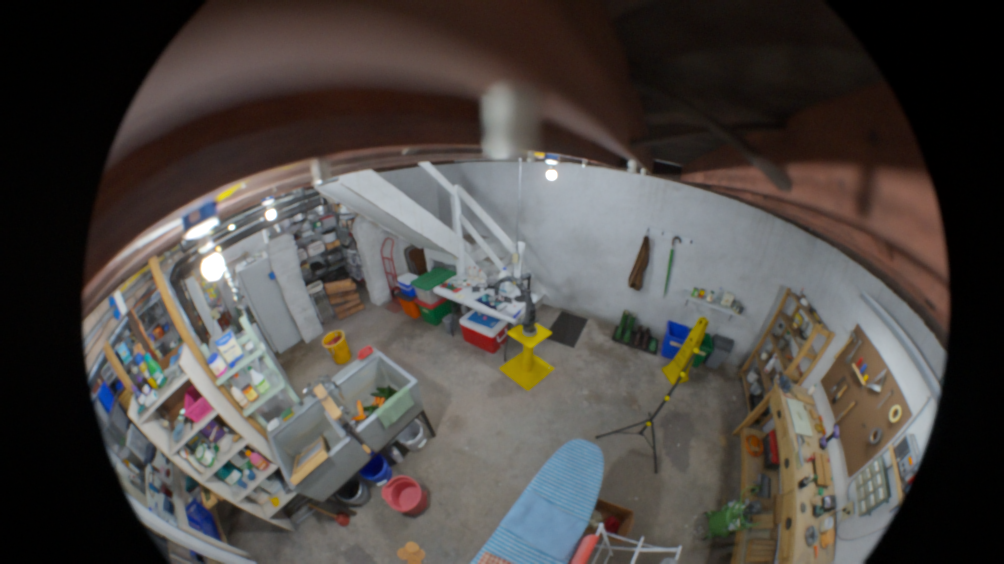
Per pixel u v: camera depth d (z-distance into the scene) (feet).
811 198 0.557
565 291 12.571
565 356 10.057
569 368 9.477
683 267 8.773
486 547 2.432
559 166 9.622
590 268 11.230
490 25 0.196
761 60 0.311
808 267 5.116
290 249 8.013
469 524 4.549
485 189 12.113
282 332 8.803
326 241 12.814
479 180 12.017
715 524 3.225
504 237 9.105
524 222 11.913
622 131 1.104
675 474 5.328
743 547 2.208
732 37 0.294
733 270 7.497
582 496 3.158
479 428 7.177
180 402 1.270
